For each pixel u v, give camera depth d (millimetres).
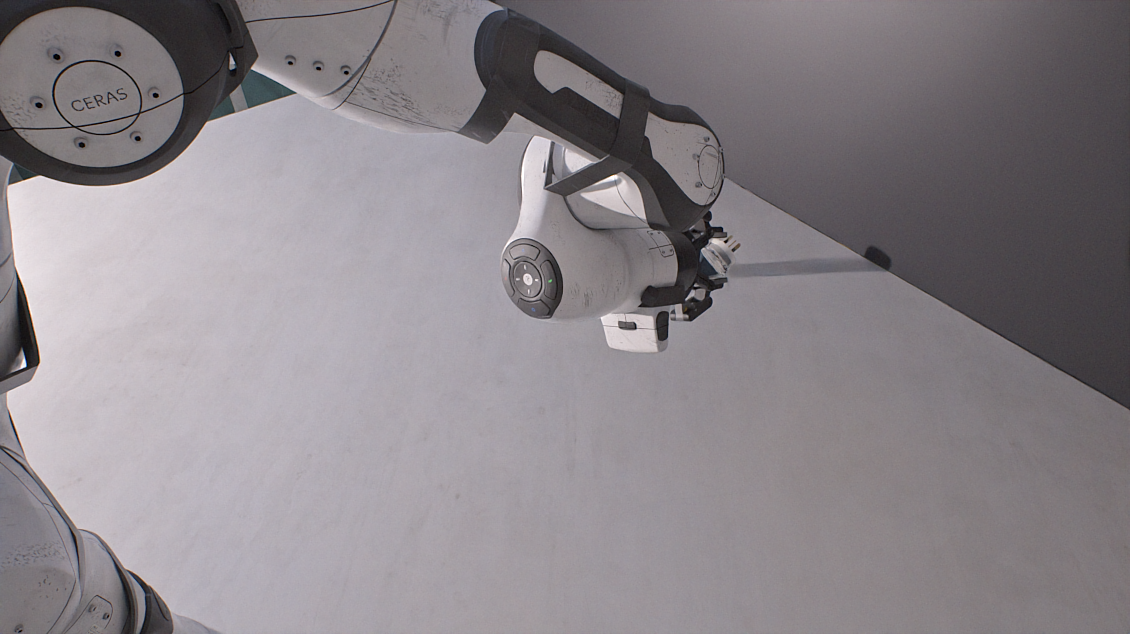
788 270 1157
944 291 1101
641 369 1000
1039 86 874
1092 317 951
